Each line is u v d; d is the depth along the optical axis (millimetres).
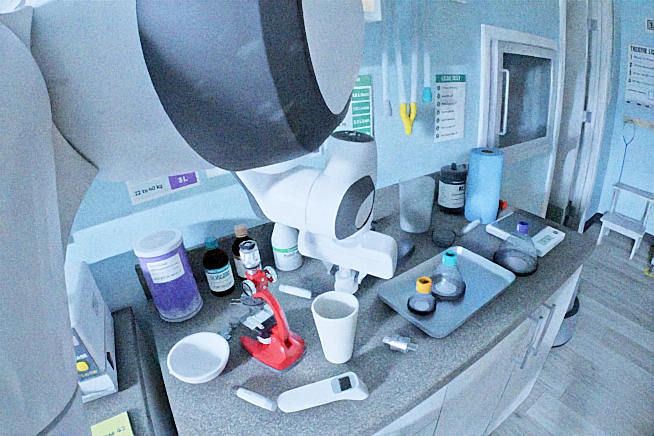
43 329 64
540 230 901
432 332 616
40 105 69
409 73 995
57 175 93
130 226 742
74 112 87
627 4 1766
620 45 1976
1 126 53
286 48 75
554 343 1558
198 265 850
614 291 1865
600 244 2400
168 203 774
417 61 994
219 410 518
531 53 1238
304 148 107
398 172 1119
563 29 1371
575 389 1309
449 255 734
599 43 1833
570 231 934
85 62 76
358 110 946
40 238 67
